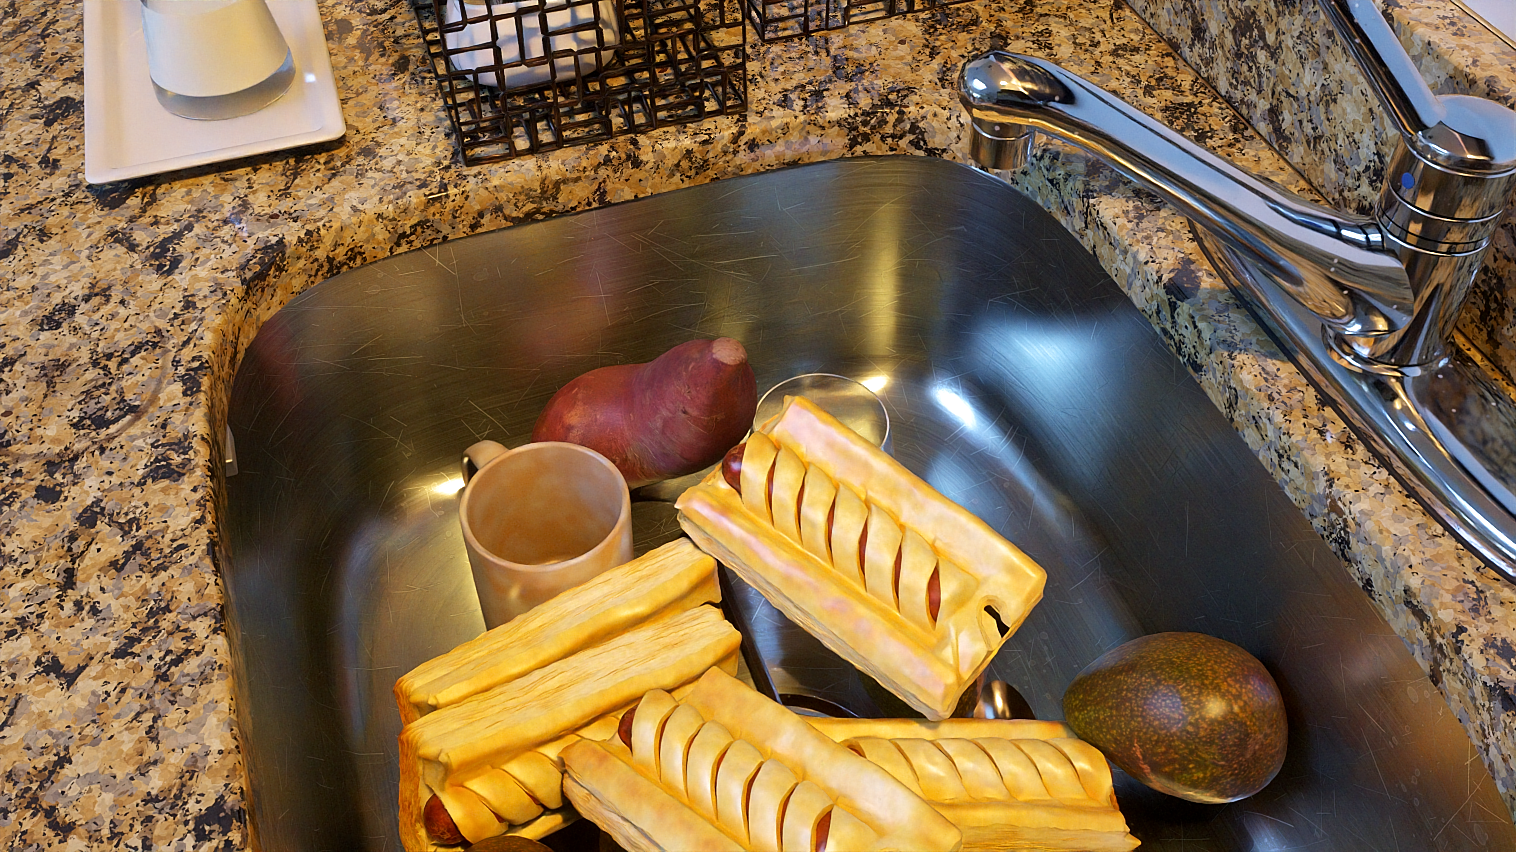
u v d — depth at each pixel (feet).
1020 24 2.650
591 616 2.201
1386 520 1.824
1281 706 2.048
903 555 2.156
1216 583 2.225
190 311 2.138
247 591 2.040
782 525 2.239
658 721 2.000
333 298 2.373
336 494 2.564
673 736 1.968
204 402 2.010
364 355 2.473
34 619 1.752
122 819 1.564
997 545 2.167
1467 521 1.781
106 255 2.232
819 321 2.788
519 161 2.383
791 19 2.675
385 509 2.657
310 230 2.267
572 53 2.289
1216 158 1.709
